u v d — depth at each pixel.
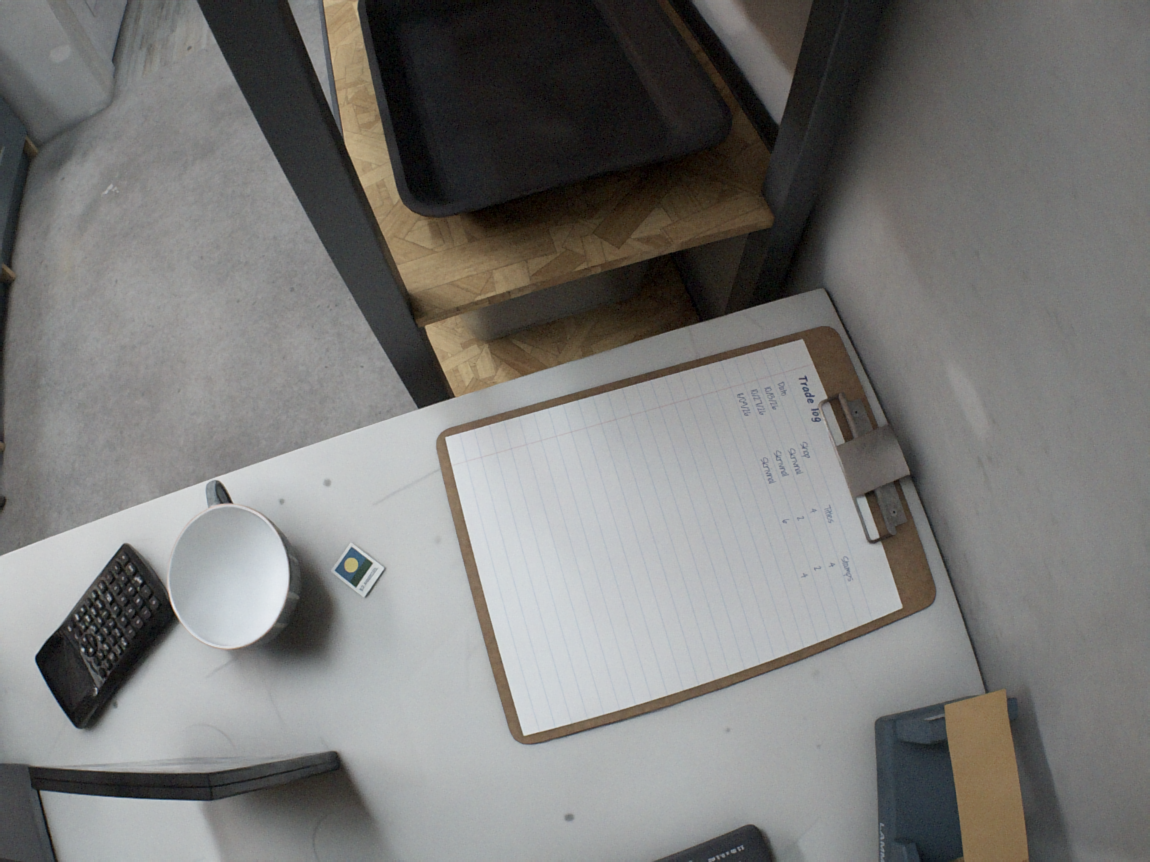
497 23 0.600
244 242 1.562
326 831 0.441
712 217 0.522
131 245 1.586
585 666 0.475
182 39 1.874
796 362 0.542
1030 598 0.388
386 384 1.426
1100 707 0.319
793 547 0.497
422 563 0.506
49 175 1.716
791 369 0.541
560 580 0.495
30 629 0.489
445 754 0.461
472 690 0.475
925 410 0.475
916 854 0.372
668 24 0.538
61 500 1.365
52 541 0.515
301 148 0.314
